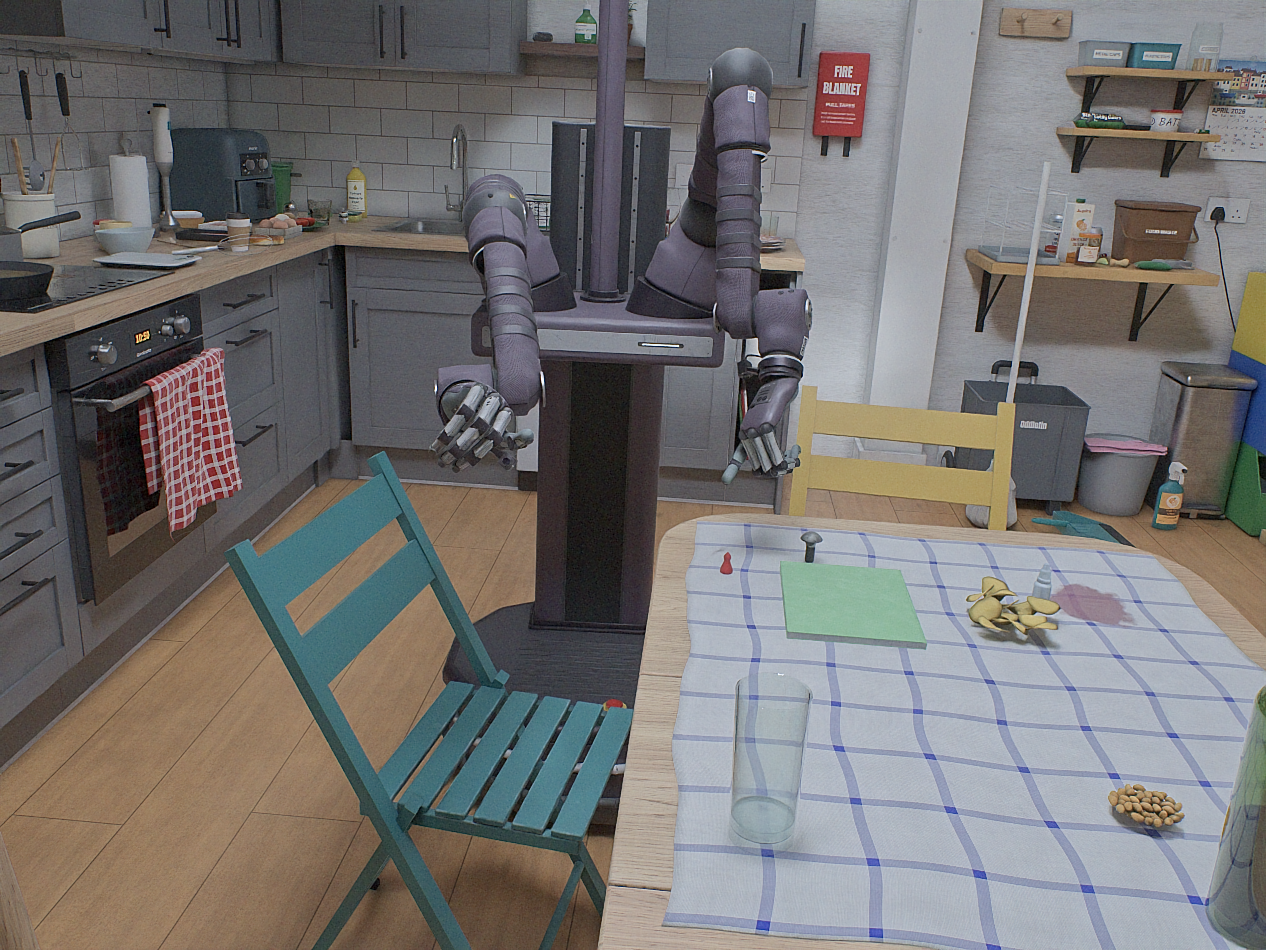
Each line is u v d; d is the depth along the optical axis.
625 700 2.149
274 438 3.430
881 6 3.915
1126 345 4.219
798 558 1.605
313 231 3.711
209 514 2.897
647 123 4.096
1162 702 1.245
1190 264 3.835
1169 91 3.926
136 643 2.774
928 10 3.744
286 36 3.795
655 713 1.172
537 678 2.213
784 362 1.541
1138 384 4.262
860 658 1.313
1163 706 1.236
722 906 0.890
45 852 2.030
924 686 1.255
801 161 4.103
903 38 3.942
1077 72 3.802
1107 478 4.045
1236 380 3.924
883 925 0.878
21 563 2.170
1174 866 0.966
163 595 2.899
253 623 2.941
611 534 2.358
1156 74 3.731
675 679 1.245
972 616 1.411
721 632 1.362
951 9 3.737
